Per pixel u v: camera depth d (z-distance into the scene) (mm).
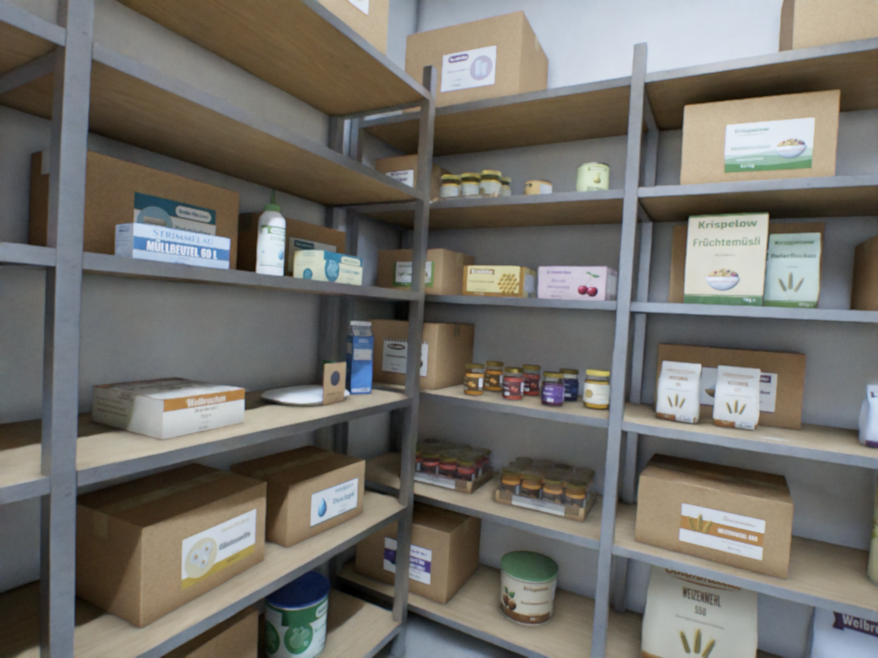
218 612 1009
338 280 1411
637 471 1790
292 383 1722
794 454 1213
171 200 1122
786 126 1278
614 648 1573
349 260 1453
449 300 1680
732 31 1638
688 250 1390
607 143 1837
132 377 1242
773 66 1260
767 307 1240
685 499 1388
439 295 1698
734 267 1325
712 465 1587
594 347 1863
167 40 1258
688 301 1390
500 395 1760
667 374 1476
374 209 1830
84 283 1132
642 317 1741
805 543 1495
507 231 2030
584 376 1882
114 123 1045
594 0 1856
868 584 1259
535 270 1973
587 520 1594
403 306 2225
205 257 1043
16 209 1010
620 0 1811
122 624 948
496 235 2054
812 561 1377
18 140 1003
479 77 1671
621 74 1812
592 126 1736
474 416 2104
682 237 1565
